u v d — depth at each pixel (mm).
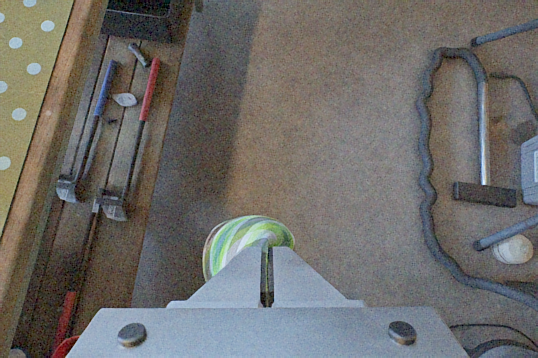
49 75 420
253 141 1267
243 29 1370
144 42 1126
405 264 1208
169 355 71
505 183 1307
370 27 1418
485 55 1430
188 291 1133
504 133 1355
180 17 1137
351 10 1430
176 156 1232
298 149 1273
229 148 1254
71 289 921
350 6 1434
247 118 1286
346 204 1240
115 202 971
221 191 1216
